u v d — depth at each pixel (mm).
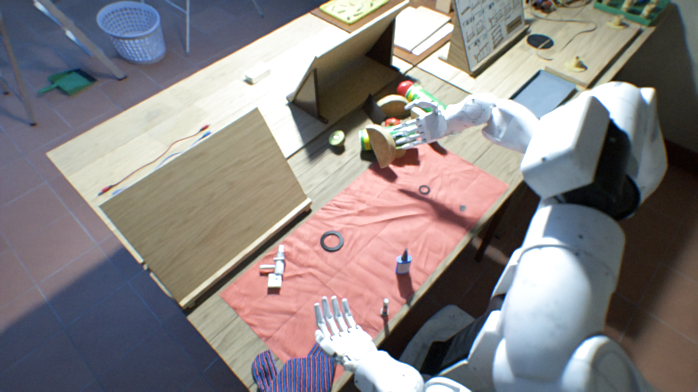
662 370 1707
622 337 1791
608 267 439
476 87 1575
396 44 1726
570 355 394
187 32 2979
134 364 1736
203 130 1442
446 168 1325
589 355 384
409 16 1856
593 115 486
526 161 496
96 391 1673
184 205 1010
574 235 454
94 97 2801
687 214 2182
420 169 1323
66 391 1674
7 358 1755
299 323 1019
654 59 2150
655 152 688
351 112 1508
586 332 400
